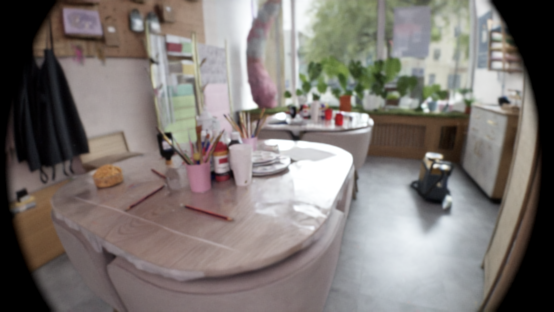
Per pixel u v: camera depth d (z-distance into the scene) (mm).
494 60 2252
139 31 2350
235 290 411
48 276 1276
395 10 3587
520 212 776
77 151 1925
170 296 411
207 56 3299
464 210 1905
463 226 1685
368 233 1714
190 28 3058
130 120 2450
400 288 1204
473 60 3316
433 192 2032
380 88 3486
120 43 2104
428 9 3382
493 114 1966
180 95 2931
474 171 2349
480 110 2272
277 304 443
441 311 1027
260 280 428
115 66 2216
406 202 2126
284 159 1008
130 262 476
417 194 2266
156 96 2535
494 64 2636
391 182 2583
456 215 1843
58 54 1671
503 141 1778
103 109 2158
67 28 1637
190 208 627
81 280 1291
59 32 1635
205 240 493
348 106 2464
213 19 3521
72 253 636
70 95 1761
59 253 1494
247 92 4689
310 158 1029
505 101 2051
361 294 1194
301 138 1984
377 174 2833
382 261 1421
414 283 1225
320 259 497
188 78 3188
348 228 1790
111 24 2008
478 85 3209
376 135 3569
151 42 2444
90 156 2051
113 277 503
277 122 2054
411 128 3332
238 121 4466
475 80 3323
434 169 2041
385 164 3171
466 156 2615
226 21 3829
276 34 5563
